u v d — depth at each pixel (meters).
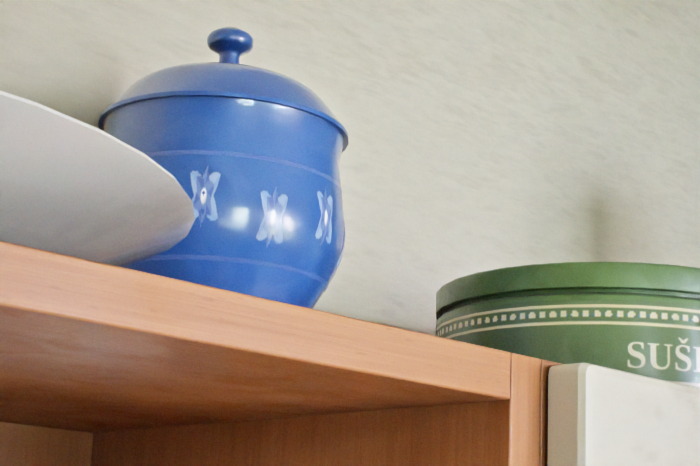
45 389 0.571
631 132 1.137
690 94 1.205
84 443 0.729
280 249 0.670
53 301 0.409
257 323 0.461
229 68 0.690
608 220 1.099
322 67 0.908
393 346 0.502
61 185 0.420
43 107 0.384
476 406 0.554
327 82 0.909
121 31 0.802
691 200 1.183
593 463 0.539
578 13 1.109
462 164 0.989
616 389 0.555
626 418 0.557
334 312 0.886
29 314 0.409
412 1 0.977
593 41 1.118
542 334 0.740
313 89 0.900
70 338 0.447
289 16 0.894
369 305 0.907
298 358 0.471
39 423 0.699
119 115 0.697
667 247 1.149
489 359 0.537
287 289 0.682
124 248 0.494
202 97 0.675
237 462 0.648
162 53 0.820
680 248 1.162
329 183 0.701
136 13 0.811
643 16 1.172
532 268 0.750
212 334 0.447
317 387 0.532
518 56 1.049
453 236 0.972
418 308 0.938
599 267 0.738
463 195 0.985
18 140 0.392
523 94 1.047
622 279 0.735
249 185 0.666
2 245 0.400
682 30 1.210
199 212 0.660
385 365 0.498
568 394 0.548
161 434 0.693
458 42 1.004
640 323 0.729
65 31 0.776
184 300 0.442
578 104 1.093
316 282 0.697
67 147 0.402
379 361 0.497
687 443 0.583
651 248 1.133
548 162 1.057
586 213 1.080
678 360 0.727
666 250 1.148
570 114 1.084
